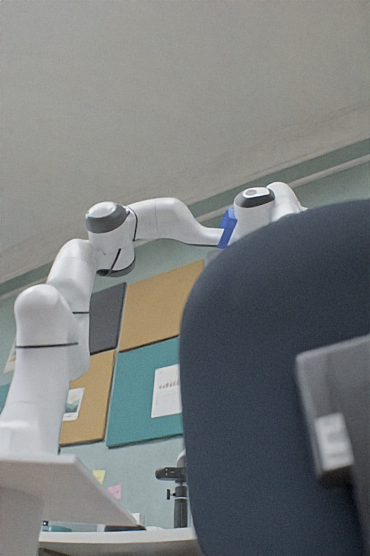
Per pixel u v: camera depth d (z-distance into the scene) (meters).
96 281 3.050
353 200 0.507
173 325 2.294
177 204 1.042
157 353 2.193
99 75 2.746
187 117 2.982
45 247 3.780
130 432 1.889
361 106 2.837
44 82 2.765
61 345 0.717
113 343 2.415
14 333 3.071
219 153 3.192
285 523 0.317
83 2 2.372
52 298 0.724
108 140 3.113
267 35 2.535
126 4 2.395
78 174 3.324
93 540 0.738
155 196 3.413
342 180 2.571
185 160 3.239
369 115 2.850
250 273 0.494
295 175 2.859
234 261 0.520
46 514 0.624
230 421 0.419
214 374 0.461
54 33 2.513
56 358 0.703
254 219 1.026
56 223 3.678
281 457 0.364
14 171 3.288
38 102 2.873
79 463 0.439
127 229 0.999
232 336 0.469
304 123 2.977
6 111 2.909
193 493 0.402
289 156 3.035
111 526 0.898
